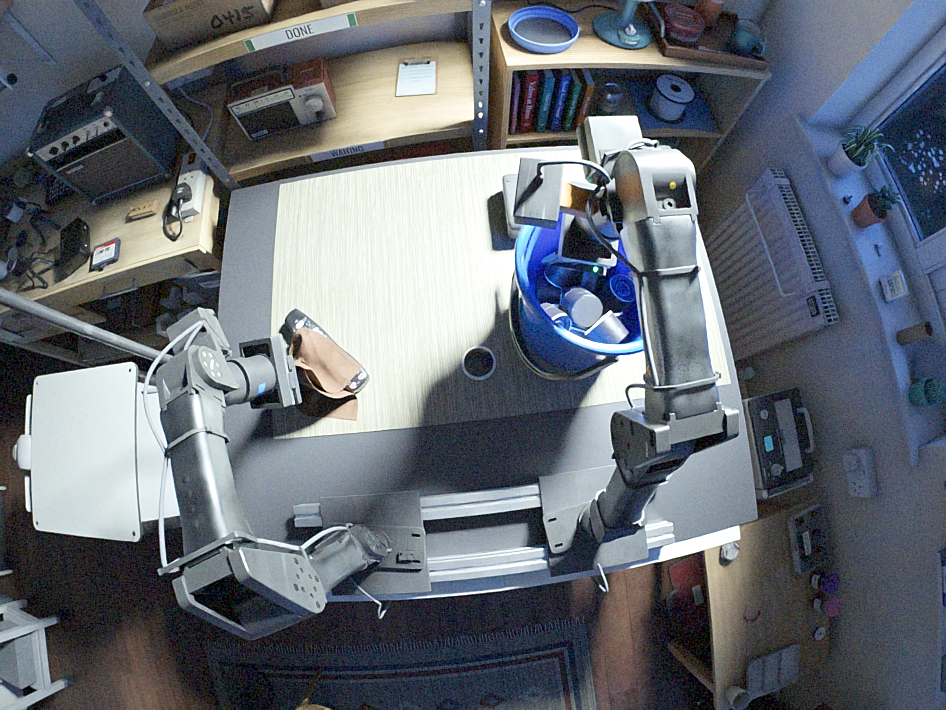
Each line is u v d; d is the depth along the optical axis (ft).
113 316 4.945
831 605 3.212
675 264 1.116
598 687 4.714
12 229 3.011
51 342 5.696
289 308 2.816
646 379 1.214
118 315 4.950
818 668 3.549
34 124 2.817
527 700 4.657
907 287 2.917
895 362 2.740
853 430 3.384
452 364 2.744
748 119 4.193
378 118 3.298
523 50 3.029
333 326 2.790
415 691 4.665
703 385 1.120
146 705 4.290
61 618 4.356
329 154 3.267
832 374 3.656
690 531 2.511
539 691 4.692
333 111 3.213
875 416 3.082
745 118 4.241
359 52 3.577
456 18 3.325
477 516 2.530
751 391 5.194
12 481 5.034
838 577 3.284
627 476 1.480
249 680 4.510
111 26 1.525
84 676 4.285
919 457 2.545
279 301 2.827
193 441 1.147
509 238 2.959
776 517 3.747
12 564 4.646
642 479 1.442
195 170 2.991
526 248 2.040
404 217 2.988
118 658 4.460
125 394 2.724
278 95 2.858
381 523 2.366
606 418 2.684
